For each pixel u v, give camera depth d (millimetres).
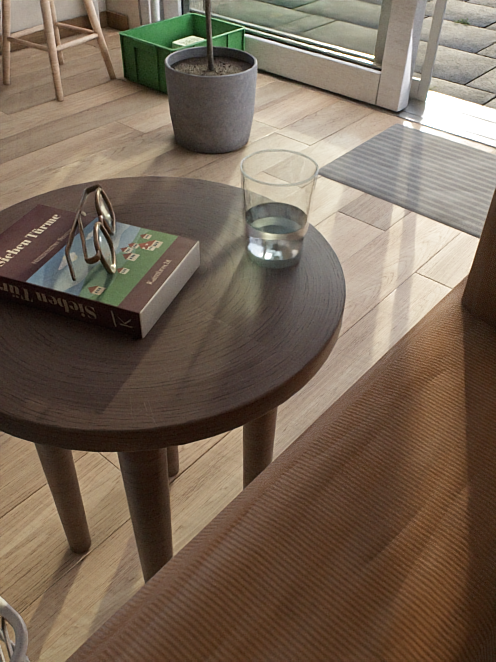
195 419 495
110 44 2787
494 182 1865
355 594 287
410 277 1502
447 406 376
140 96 2333
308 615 279
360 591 288
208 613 279
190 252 620
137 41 2297
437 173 1901
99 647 277
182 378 529
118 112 2215
